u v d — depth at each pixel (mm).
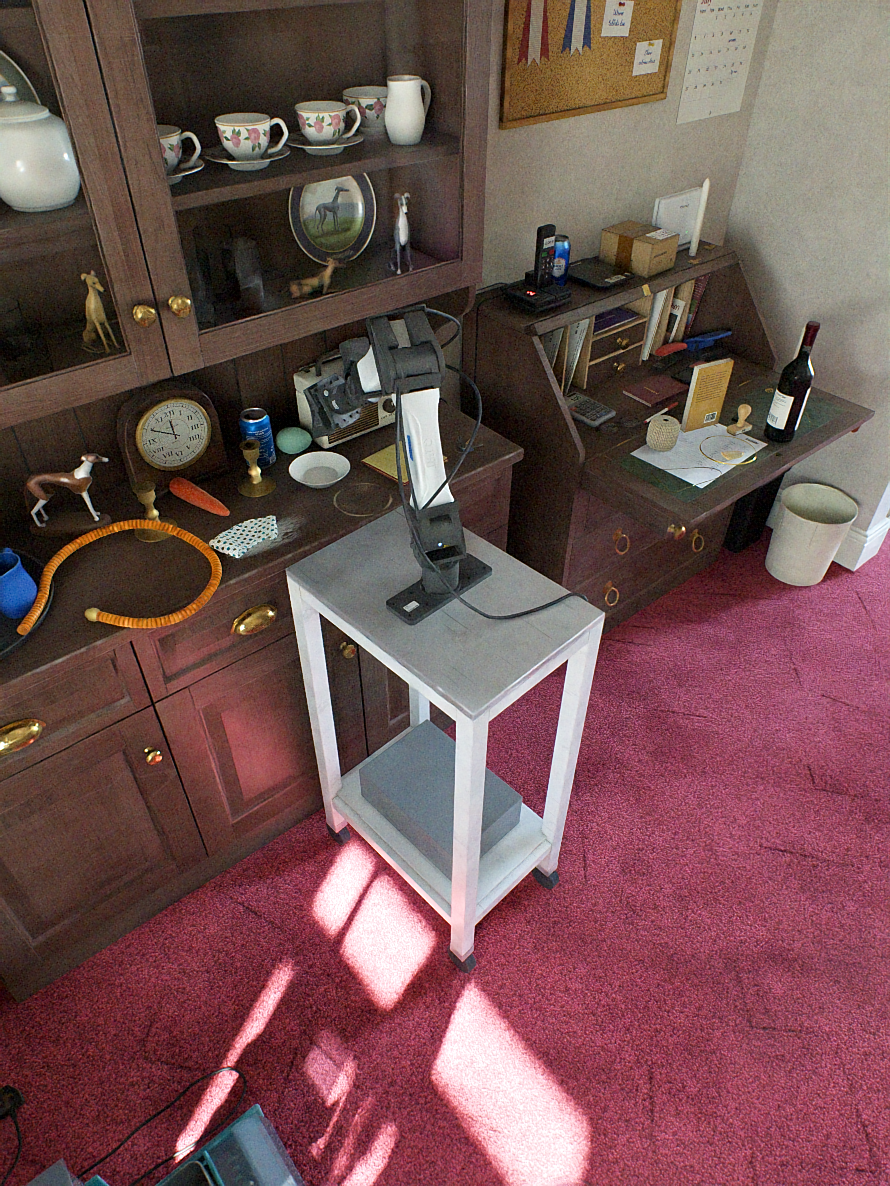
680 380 2280
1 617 1359
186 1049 1640
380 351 1204
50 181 1113
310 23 1438
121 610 1378
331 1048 1641
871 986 1733
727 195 2557
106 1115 1551
